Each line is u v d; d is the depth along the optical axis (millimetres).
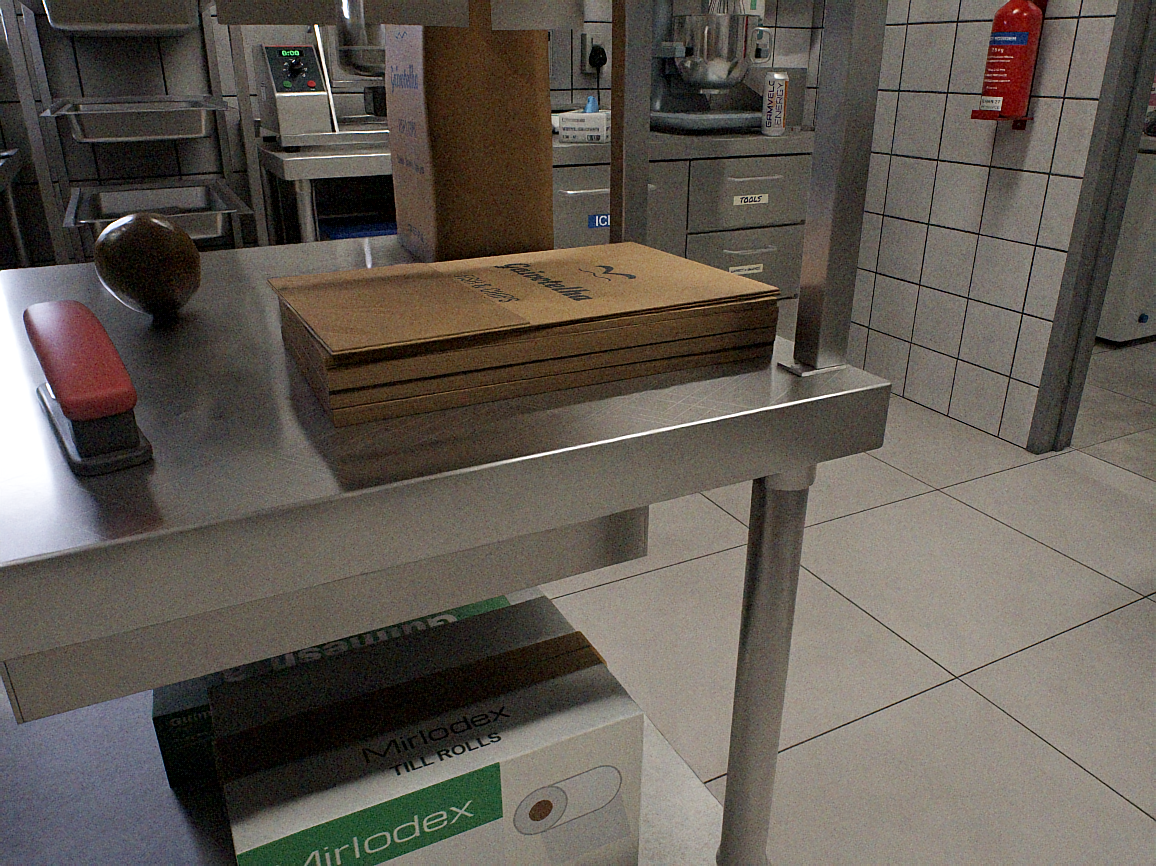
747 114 2504
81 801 792
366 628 616
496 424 479
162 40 2259
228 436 464
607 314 526
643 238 757
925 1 2683
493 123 801
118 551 364
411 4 635
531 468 443
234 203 2054
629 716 657
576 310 530
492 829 633
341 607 601
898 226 2948
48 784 811
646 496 484
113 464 421
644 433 469
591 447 456
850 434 542
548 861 673
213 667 573
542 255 683
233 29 1807
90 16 550
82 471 416
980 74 2560
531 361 514
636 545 704
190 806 789
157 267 634
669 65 2628
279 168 1906
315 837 563
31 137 1713
